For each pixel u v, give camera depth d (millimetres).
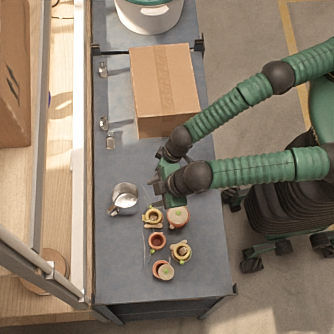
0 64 736
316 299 2316
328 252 2332
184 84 1520
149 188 1532
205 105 1675
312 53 1208
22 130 834
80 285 1335
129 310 1747
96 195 1517
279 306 2297
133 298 1381
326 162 952
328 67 1231
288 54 2960
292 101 2810
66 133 1668
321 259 2402
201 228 1478
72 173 1486
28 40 978
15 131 831
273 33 3029
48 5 1024
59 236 1506
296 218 1832
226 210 2503
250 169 951
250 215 2064
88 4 1926
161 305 1758
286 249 2132
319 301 2313
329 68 1234
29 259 723
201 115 1216
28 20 1003
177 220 1406
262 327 2253
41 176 849
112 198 1434
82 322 2242
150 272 1415
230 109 1187
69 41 1843
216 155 2643
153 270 1374
